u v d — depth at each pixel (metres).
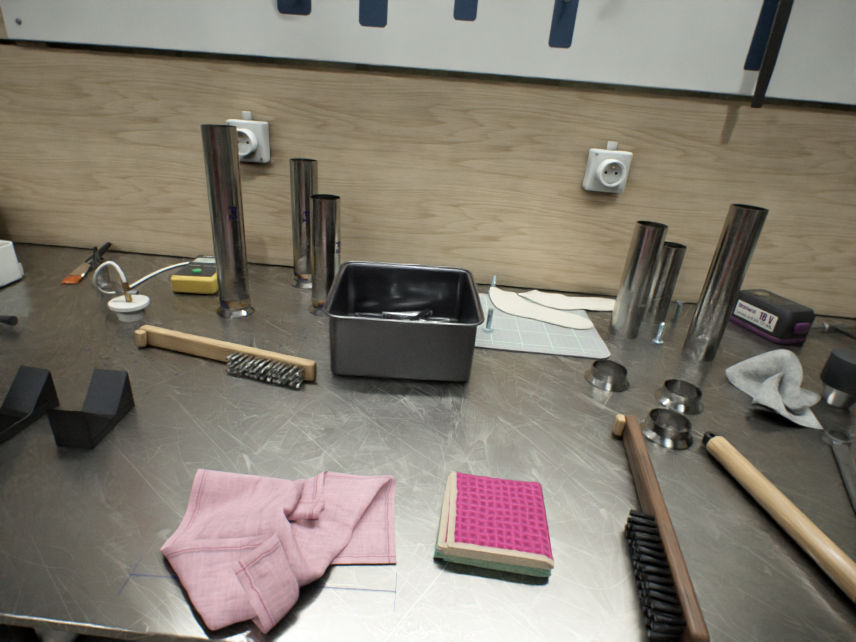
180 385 0.623
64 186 1.021
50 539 0.403
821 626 0.382
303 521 0.432
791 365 0.693
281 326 0.798
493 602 0.382
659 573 0.391
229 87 0.920
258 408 0.591
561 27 0.829
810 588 0.414
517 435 0.580
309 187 0.883
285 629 0.351
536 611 0.378
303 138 0.951
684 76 0.848
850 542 0.464
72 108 0.954
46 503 0.437
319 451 0.529
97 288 0.789
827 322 0.950
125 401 0.557
